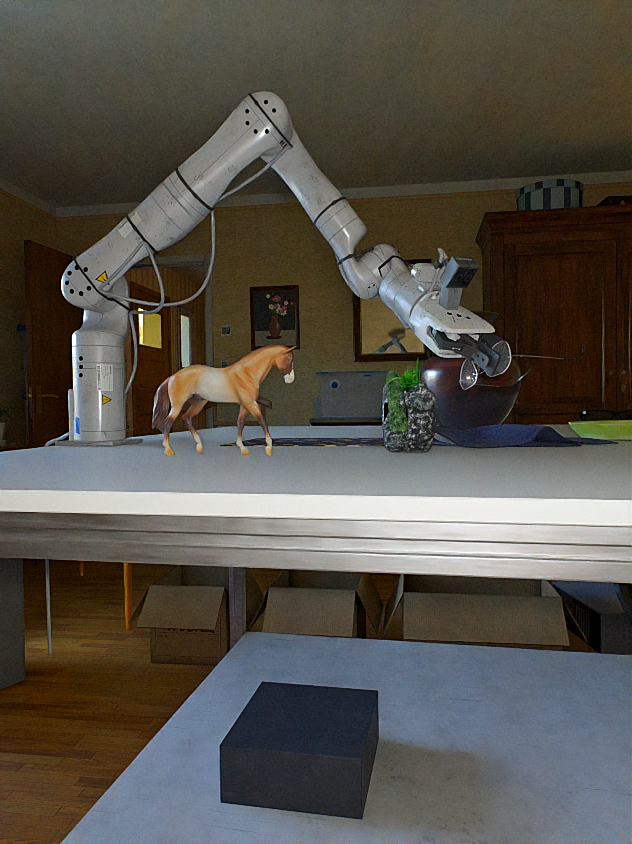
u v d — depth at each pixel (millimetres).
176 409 874
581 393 3733
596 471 623
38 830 1454
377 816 1132
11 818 1497
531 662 1790
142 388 6346
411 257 4422
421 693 1608
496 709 1519
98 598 3206
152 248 1105
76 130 3475
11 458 875
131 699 2097
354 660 1820
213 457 848
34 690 2173
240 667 1781
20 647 2210
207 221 4637
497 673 1720
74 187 4377
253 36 2609
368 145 3728
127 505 518
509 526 467
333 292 4512
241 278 4611
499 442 996
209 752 1347
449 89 3072
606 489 496
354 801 1124
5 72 2864
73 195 4542
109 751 1783
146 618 2280
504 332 3794
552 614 2134
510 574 468
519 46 2708
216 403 4138
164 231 1096
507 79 2984
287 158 1123
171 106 3210
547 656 1831
